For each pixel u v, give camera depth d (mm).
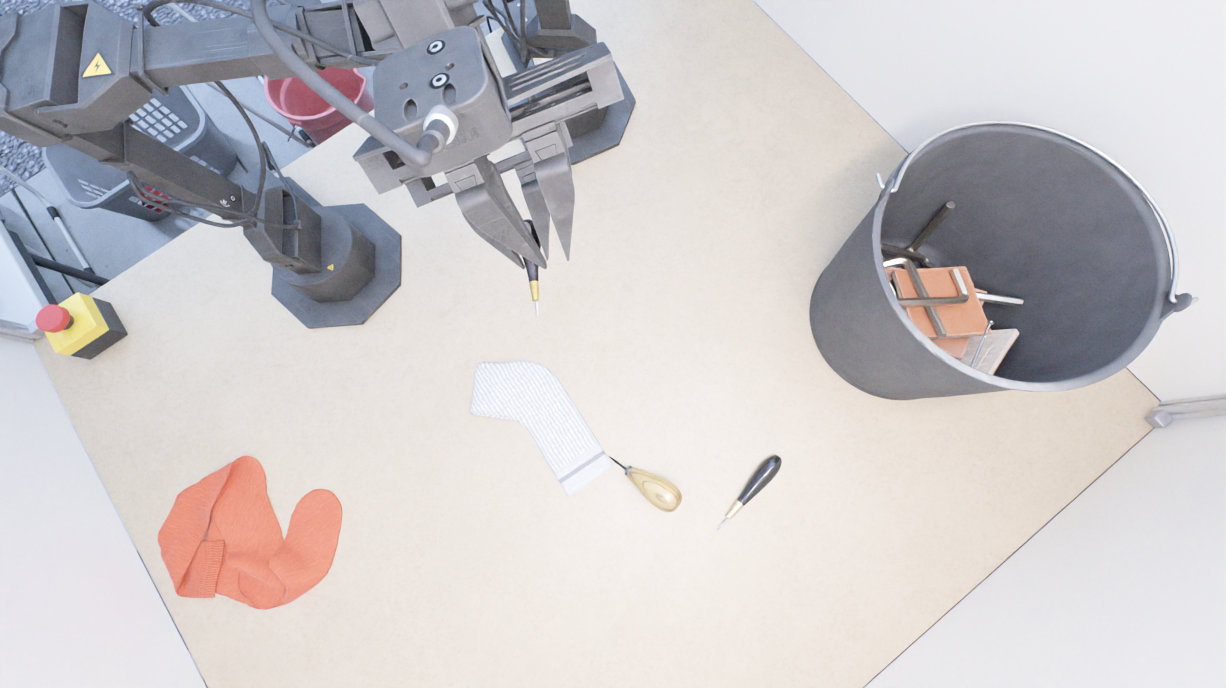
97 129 432
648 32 932
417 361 816
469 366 811
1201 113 533
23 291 1062
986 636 630
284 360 823
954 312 687
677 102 899
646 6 944
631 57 922
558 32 718
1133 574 564
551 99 308
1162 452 701
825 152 870
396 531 762
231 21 427
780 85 900
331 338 828
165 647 711
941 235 775
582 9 947
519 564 746
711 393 790
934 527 739
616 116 887
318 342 828
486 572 746
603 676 712
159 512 779
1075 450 755
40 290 1084
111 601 688
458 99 195
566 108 289
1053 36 597
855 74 855
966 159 627
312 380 815
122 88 419
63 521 702
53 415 793
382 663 724
